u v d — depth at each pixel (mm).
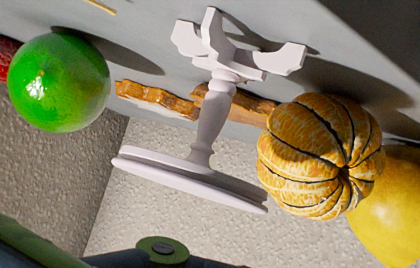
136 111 714
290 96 437
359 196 389
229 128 632
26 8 432
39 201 748
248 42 352
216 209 725
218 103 331
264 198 323
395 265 450
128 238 772
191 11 332
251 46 357
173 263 222
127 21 387
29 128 726
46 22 452
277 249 680
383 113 404
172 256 224
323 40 312
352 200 388
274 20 307
